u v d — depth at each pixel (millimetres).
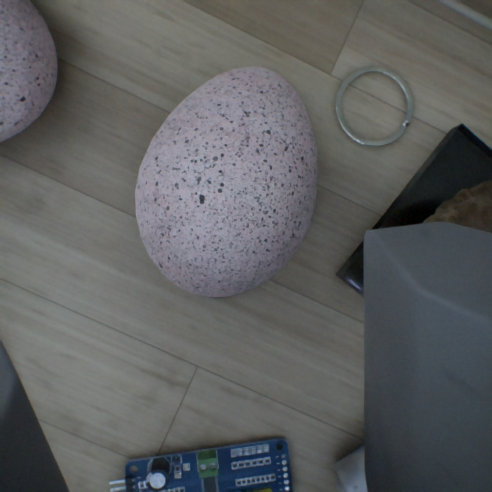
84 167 206
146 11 209
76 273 206
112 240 207
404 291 63
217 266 160
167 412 208
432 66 221
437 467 65
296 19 215
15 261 203
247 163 153
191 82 211
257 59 213
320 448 214
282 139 160
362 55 218
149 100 209
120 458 206
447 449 62
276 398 213
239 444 209
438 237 73
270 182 155
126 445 207
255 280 169
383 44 219
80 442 205
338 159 216
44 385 204
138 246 208
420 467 69
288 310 214
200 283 165
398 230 78
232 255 158
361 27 218
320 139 216
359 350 216
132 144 208
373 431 96
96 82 207
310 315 215
